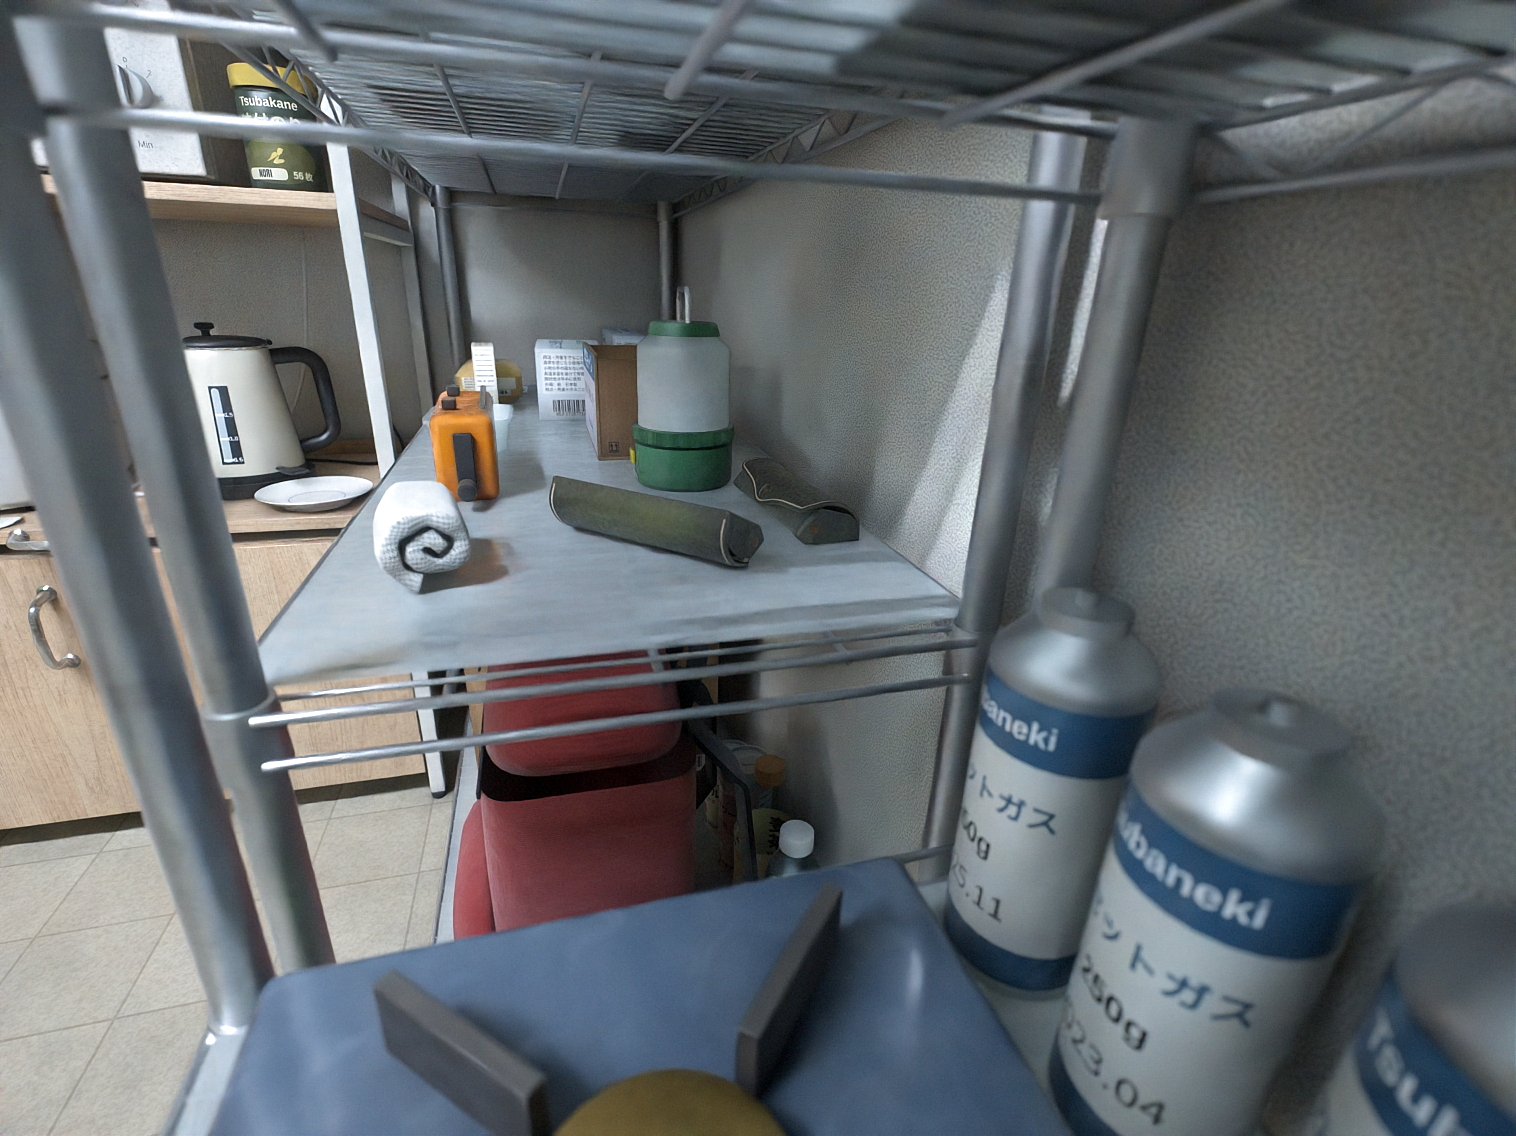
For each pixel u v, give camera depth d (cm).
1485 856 22.5
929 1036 25.6
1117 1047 24.8
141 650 24.6
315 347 129.5
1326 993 27.7
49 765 100.1
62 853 104.5
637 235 137.4
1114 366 31.2
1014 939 32.1
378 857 105.9
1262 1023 21.9
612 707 52.7
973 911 33.3
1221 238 29.7
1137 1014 23.9
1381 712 25.1
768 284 87.5
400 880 102.0
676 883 57.8
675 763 69.9
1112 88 23.9
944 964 28.4
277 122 22.1
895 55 21.7
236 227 120.1
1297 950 20.8
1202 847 21.1
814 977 26.6
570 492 54.3
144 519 94.5
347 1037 24.8
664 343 65.6
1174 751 22.7
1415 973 16.5
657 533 51.4
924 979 27.7
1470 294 21.9
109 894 98.0
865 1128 22.7
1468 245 21.9
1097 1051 25.7
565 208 132.4
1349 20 17.7
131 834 108.5
